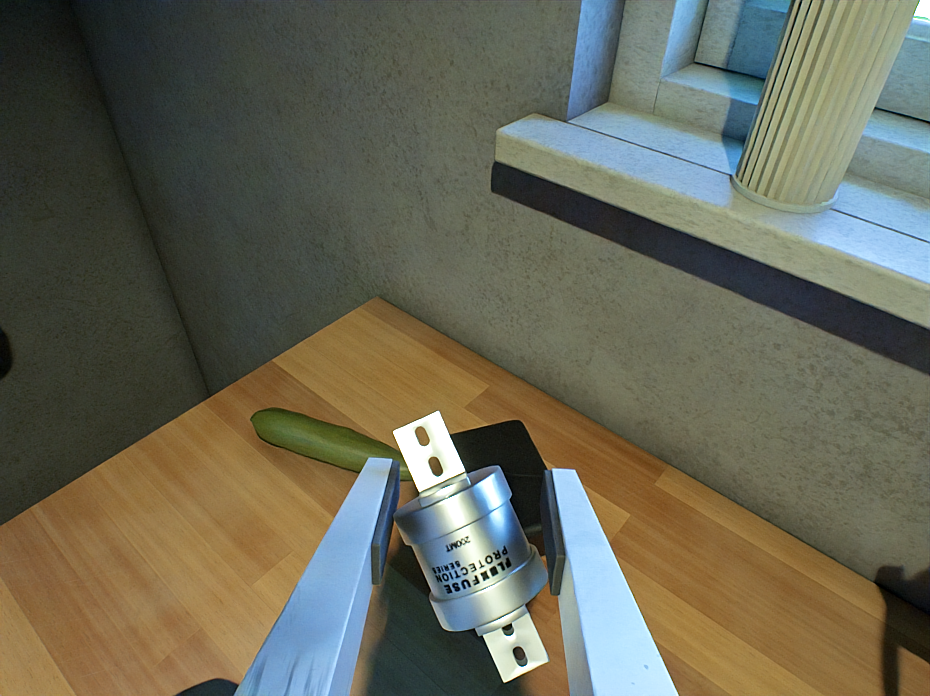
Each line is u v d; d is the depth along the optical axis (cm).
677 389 51.1
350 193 67.3
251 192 82.0
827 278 33.6
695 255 43.7
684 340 48.1
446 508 13.6
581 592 11.5
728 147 42.3
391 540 49.5
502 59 45.9
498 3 43.7
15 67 88.1
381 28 52.2
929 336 36.1
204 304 116.5
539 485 48.3
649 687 9.5
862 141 38.3
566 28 41.3
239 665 41.8
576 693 10.7
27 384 111.2
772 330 42.7
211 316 117.3
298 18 58.4
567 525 13.4
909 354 37.4
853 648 43.6
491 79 47.5
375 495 14.1
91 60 94.7
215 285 107.8
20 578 45.9
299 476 53.9
